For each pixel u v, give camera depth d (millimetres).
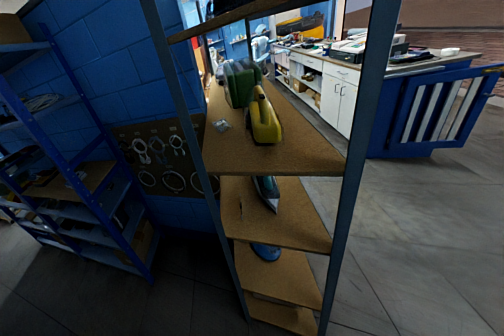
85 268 1356
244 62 703
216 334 840
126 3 586
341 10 3239
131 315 1010
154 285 1103
